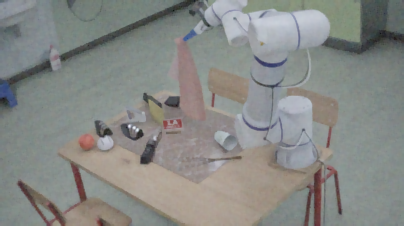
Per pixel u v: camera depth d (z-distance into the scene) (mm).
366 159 3591
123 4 5976
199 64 5157
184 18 6313
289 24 1885
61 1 5376
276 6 5375
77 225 2704
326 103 2884
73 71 5312
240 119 2382
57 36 5452
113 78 5076
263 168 2534
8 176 3822
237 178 2487
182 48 2726
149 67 5211
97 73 5212
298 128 2403
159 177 2551
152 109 2983
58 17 5401
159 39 5816
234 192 2400
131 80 4999
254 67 2045
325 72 4760
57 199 3537
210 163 2606
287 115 2383
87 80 5096
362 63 4847
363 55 4990
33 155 4037
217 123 2922
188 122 2961
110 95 4776
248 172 2518
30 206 3496
